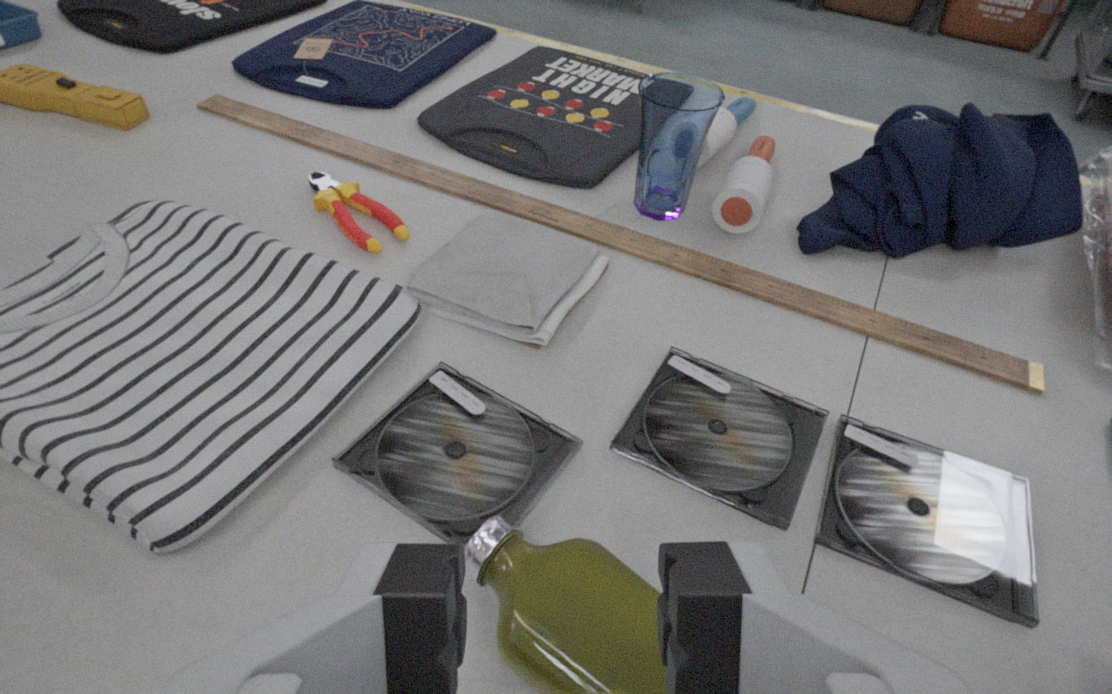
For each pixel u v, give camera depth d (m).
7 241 0.695
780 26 3.710
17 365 0.553
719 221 0.761
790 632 0.082
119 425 0.512
